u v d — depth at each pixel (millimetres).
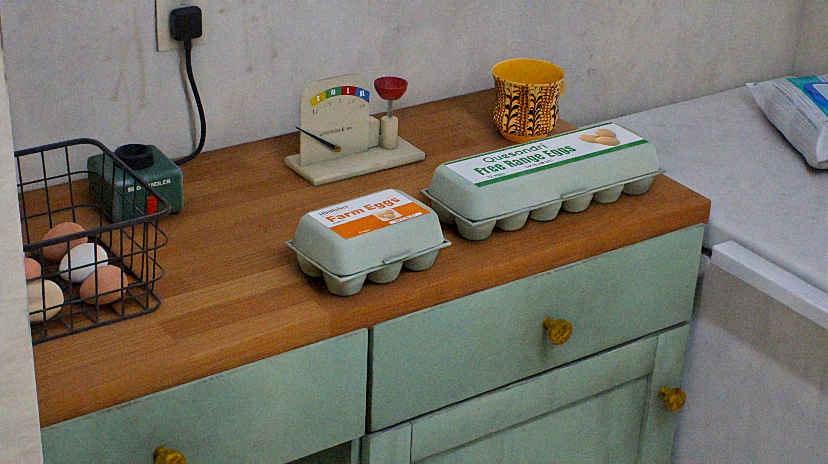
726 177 2043
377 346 1587
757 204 1968
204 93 1863
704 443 2059
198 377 1466
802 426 1887
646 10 2264
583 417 1862
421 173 1861
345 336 1555
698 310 2004
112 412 1416
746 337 1936
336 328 1548
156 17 1775
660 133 2174
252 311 1535
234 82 1882
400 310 1591
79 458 1416
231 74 1874
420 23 2018
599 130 1832
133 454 1452
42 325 1493
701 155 2108
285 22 1889
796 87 2163
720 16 2368
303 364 1535
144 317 1515
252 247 1663
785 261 1841
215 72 1859
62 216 1712
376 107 2034
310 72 1945
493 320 1677
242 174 1836
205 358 1462
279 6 1874
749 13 2406
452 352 1659
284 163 1871
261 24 1870
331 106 1824
